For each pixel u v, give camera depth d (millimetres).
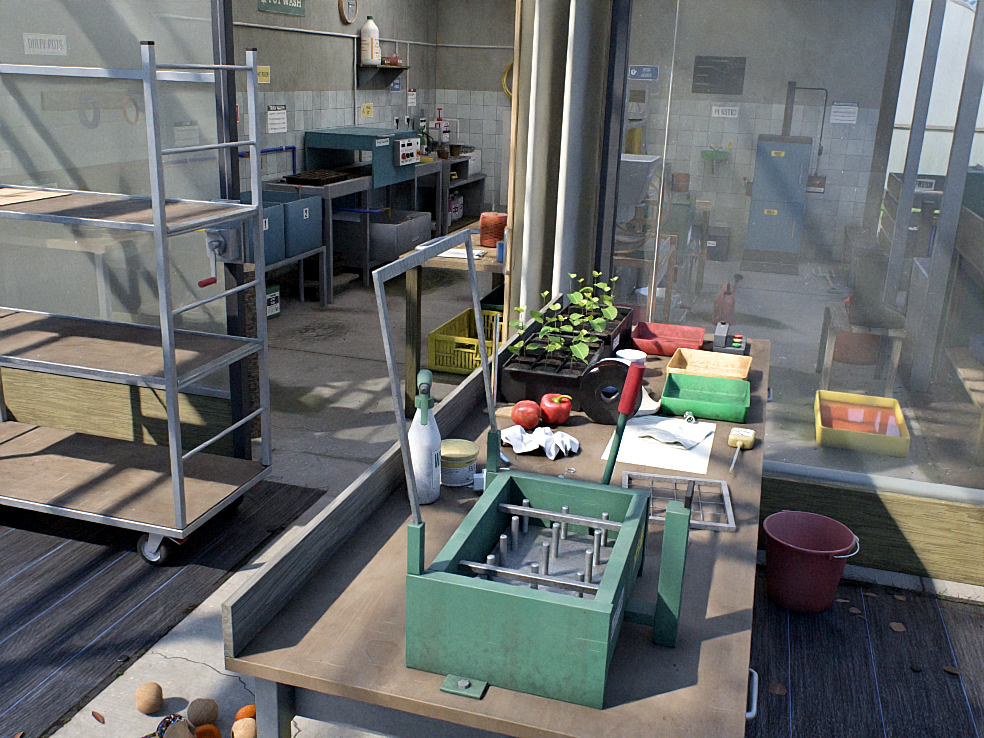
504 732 1286
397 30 9067
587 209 3539
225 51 3625
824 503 3461
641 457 2181
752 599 1603
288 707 1466
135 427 4278
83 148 5169
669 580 1427
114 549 3400
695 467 2137
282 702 1444
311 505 3800
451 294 7466
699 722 1291
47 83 4862
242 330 3983
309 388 5174
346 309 6881
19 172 4753
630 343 3113
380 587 1595
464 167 9625
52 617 2975
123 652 2814
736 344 3033
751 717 1450
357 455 4308
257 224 3400
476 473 2062
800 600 3147
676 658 1432
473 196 10455
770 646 2971
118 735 2471
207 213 3224
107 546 3419
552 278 3660
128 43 5418
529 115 3289
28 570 3240
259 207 3384
